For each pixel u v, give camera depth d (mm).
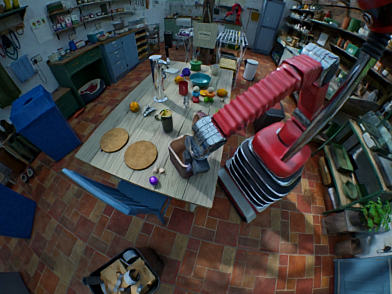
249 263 927
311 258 877
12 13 670
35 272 636
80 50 1744
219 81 1290
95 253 905
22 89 1244
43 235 887
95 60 2002
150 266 582
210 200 599
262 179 842
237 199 1162
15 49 942
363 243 747
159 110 976
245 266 913
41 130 1107
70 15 1430
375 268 386
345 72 1410
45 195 1152
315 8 2169
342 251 775
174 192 617
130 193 887
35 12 983
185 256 975
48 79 1611
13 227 673
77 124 1886
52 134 1240
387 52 725
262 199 909
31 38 1110
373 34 164
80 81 2239
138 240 1033
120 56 2496
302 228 1081
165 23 4529
